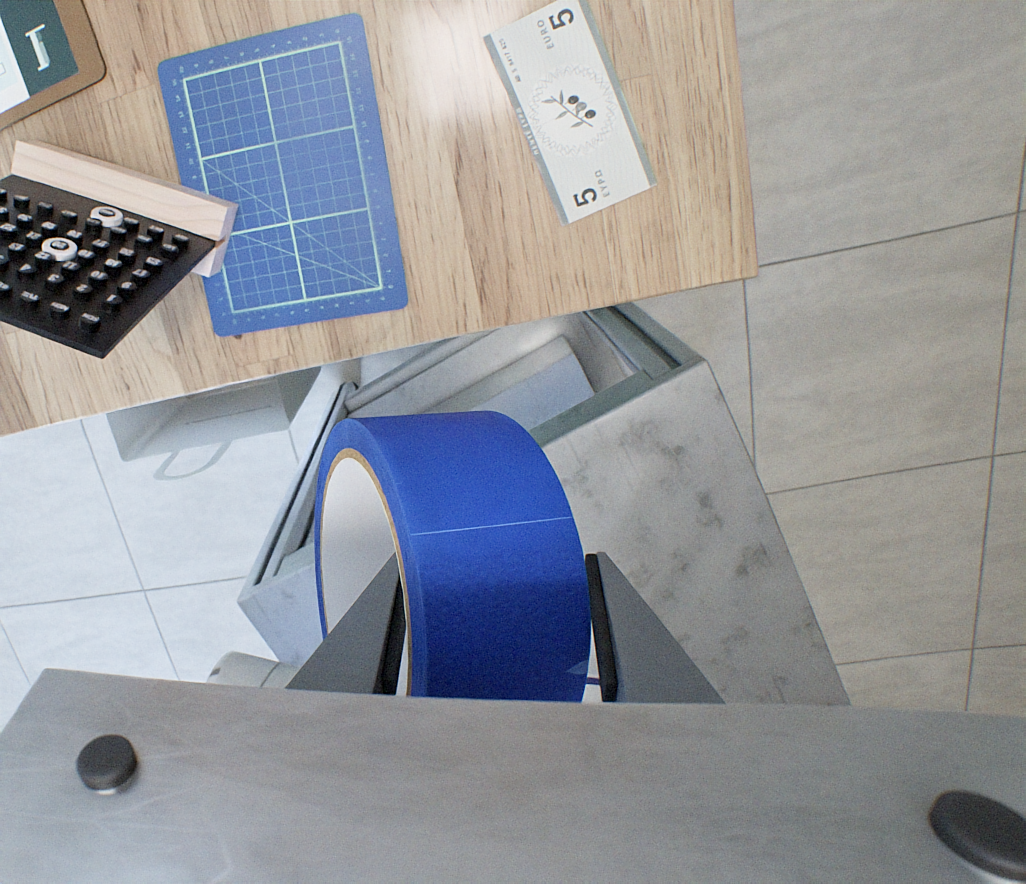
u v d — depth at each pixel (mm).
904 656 1259
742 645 593
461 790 62
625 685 96
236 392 1292
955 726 58
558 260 437
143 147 458
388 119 425
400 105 421
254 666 471
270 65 424
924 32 914
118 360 518
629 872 53
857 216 1012
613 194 415
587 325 1015
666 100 390
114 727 75
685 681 95
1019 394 1056
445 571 113
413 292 462
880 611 1234
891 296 1042
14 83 453
